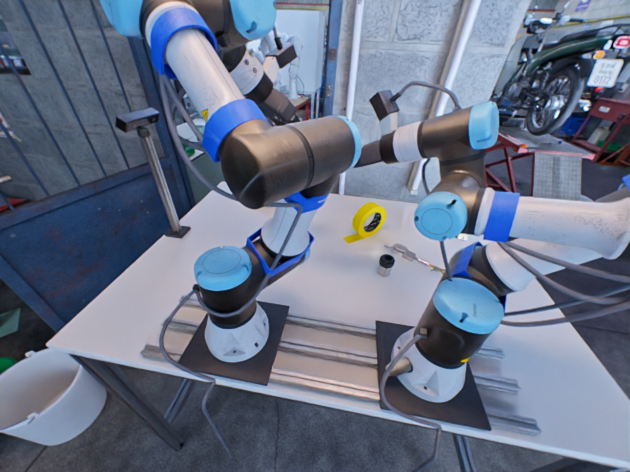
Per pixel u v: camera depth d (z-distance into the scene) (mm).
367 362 497
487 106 337
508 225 290
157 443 1060
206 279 372
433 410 427
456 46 861
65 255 1019
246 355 477
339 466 1025
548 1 6467
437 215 317
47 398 1148
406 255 770
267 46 2422
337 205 1039
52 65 828
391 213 1005
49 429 956
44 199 909
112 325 560
